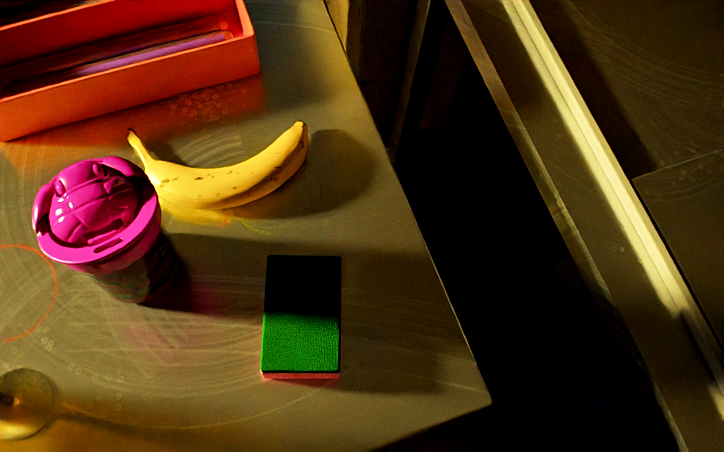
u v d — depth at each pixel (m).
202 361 0.571
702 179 0.717
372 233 0.624
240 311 0.589
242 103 0.669
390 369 0.577
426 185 1.416
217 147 0.648
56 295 0.585
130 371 0.564
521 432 1.236
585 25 0.806
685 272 0.675
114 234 0.468
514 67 0.777
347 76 0.688
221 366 0.570
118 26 0.670
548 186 0.736
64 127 0.647
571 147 0.741
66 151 0.638
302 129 0.638
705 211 0.703
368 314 0.594
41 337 0.571
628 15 0.815
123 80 0.618
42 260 0.596
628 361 0.686
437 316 0.598
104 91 0.623
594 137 0.728
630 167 0.736
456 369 0.581
